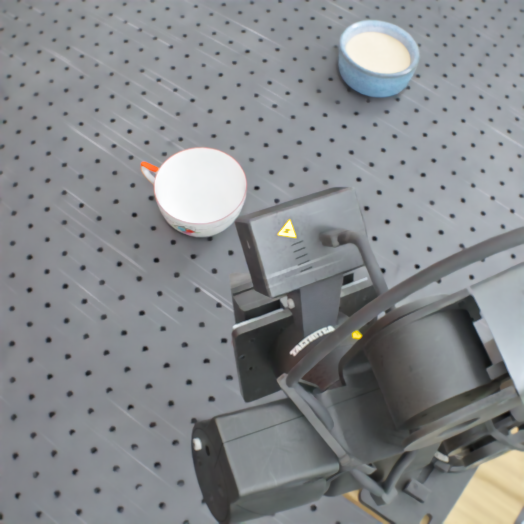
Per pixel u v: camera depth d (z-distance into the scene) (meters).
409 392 0.309
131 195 0.694
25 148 0.715
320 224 0.381
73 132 0.728
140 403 0.595
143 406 0.594
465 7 0.866
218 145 0.729
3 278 0.643
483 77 0.804
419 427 0.349
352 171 0.723
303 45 0.807
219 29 0.812
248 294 0.445
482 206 0.713
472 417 0.305
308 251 0.381
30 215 0.677
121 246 0.666
